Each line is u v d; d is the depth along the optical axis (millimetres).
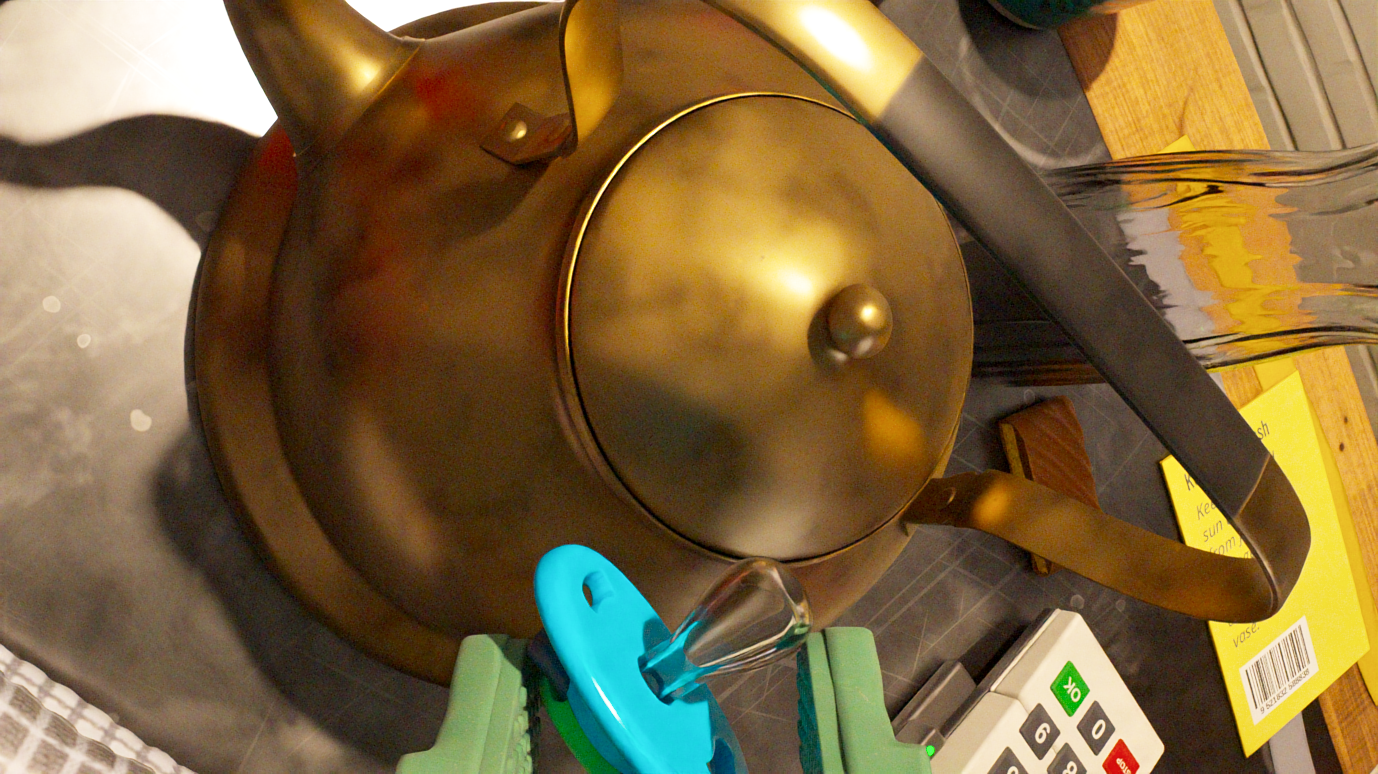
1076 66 554
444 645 398
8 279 371
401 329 301
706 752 214
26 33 374
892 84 199
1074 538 303
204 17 398
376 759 417
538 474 297
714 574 312
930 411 309
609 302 280
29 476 373
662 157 288
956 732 492
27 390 373
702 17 337
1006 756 478
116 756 333
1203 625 581
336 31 327
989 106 531
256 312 375
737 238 282
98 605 381
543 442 295
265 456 377
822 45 196
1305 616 609
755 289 280
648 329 279
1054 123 546
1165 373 222
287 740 405
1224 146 593
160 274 391
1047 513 308
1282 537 239
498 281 295
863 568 344
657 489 286
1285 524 239
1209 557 286
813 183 292
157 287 391
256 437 377
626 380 280
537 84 311
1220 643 583
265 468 378
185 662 392
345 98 331
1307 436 609
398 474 308
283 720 405
